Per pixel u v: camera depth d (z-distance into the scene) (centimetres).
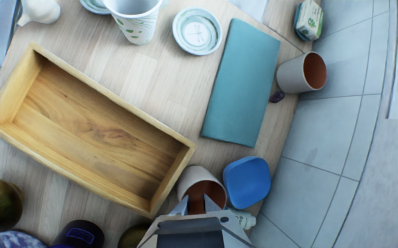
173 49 28.7
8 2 27.0
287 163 34.9
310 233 24.3
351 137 23.5
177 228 6.9
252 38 31.8
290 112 37.4
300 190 29.5
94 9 22.9
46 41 22.5
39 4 17.5
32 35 21.7
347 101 25.8
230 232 6.7
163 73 28.7
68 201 25.8
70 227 24.0
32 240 22.8
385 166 18.0
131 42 26.4
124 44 26.3
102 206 27.6
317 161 28.2
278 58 35.2
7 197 19.0
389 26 20.8
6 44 28.2
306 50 37.4
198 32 28.8
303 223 26.2
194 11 27.4
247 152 34.9
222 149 33.2
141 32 21.8
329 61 31.7
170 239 6.7
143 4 23.0
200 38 29.0
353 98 24.8
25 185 23.4
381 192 17.5
